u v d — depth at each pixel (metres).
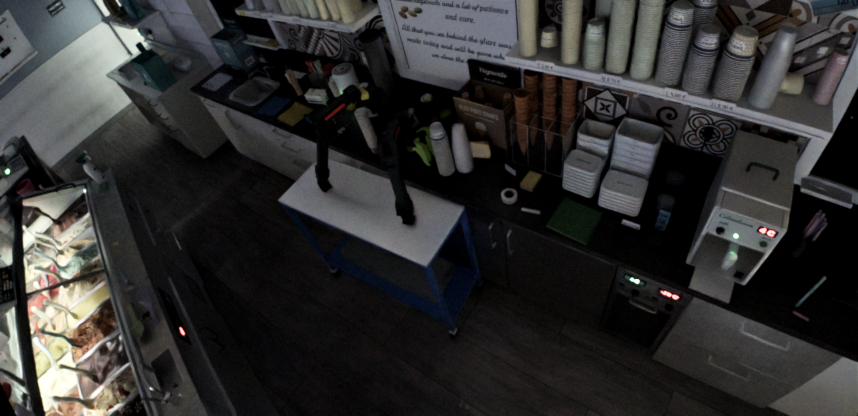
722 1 1.222
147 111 4.595
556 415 2.089
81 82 4.704
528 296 2.384
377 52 2.240
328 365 2.506
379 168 2.288
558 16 1.618
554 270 1.986
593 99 1.810
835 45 1.084
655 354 2.007
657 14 1.188
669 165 1.773
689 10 1.131
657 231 1.593
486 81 2.058
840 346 1.212
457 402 2.231
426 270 1.854
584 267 1.810
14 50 3.904
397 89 2.573
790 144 1.345
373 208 2.107
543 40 1.500
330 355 2.548
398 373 2.398
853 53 1.040
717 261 1.427
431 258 1.845
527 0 1.415
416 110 2.517
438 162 2.047
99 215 2.449
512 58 1.604
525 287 2.318
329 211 2.152
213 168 4.049
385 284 2.559
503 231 1.998
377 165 2.275
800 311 1.332
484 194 1.980
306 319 2.746
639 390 2.081
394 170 1.802
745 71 1.143
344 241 2.844
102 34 4.725
